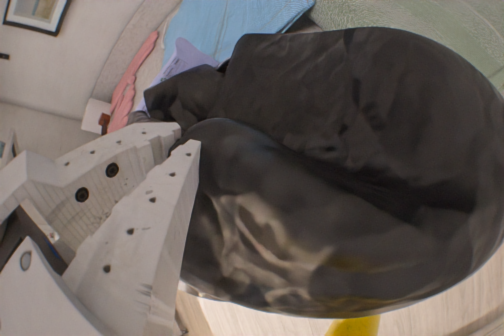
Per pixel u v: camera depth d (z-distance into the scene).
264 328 1.070
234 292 0.074
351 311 0.056
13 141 0.246
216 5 0.242
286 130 0.134
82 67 0.414
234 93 0.156
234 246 0.072
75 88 0.464
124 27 0.384
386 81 0.078
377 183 0.074
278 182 0.053
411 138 0.071
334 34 0.101
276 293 0.066
